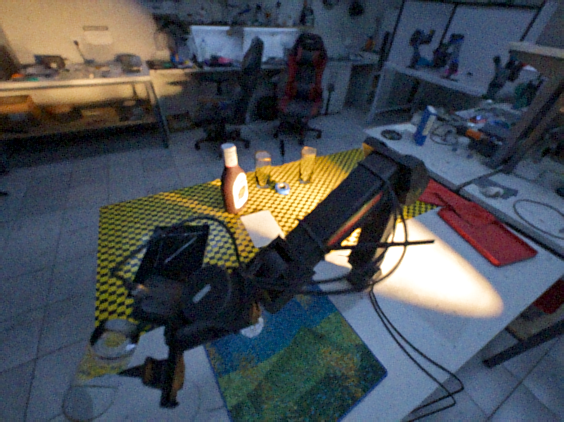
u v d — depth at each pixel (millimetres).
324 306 610
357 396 475
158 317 274
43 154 2493
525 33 1952
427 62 3145
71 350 1193
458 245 803
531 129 1164
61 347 1200
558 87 1010
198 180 2325
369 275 574
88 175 2273
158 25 2556
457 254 773
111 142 2770
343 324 579
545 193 1107
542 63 1006
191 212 839
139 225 778
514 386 1198
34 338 1222
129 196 2085
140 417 433
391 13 3501
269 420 440
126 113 2633
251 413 445
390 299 639
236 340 537
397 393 485
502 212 992
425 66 3072
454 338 573
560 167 1315
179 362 309
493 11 2816
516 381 1215
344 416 451
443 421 1078
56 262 1556
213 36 2842
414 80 4008
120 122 2488
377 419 452
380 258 221
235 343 533
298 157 2788
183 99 3100
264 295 317
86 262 1570
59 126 2334
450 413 1101
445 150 1389
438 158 1308
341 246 315
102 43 2437
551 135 1047
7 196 1988
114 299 591
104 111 2673
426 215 909
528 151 1214
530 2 2954
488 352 1311
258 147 2906
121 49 2533
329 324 577
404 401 476
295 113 2792
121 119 2539
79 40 2332
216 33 2838
